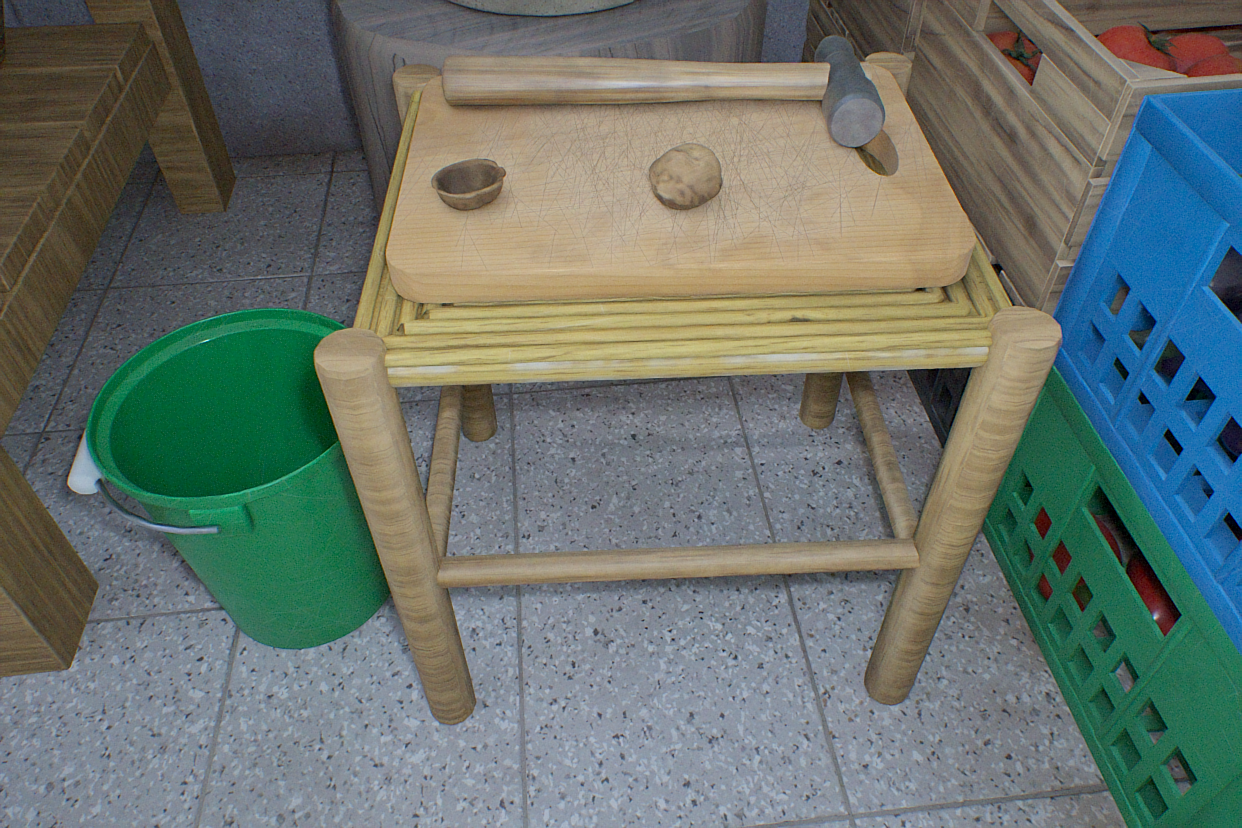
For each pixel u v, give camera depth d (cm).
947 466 48.3
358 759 62.3
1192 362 49.5
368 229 105.3
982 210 70.8
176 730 63.8
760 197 46.6
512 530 75.6
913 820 59.5
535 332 42.4
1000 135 67.2
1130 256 54.0
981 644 68.2
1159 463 55.9
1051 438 63.9
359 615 68.1
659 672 66.6
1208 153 47.1
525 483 79.1
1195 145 47.8
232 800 60.5
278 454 71.6
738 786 60.9
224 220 106.6
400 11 74.2
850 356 42.4
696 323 43.0
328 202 109.2
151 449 62.3
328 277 99.2
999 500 72.3
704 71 51.5
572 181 47.7
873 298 43.8
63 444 82.4
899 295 43.8
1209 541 49.8
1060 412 62.5
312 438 71.1
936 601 55.2
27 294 66.8
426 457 81.1
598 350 41.6
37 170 72.6
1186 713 52.7
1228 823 50.0
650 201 46.4
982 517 50.0
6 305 64.3
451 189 46.3
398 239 44.2
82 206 75.8
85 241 75.7
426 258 43.1
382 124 76.6
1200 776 52.0
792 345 41.9
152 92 91.7
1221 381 47.5
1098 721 61.7
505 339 42.1
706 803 60.2
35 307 67.6
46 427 84.0
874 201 46.3
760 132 51.1
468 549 74.3
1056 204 60.8
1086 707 62.8
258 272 99.7
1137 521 55.0
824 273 43.4
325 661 67.4
